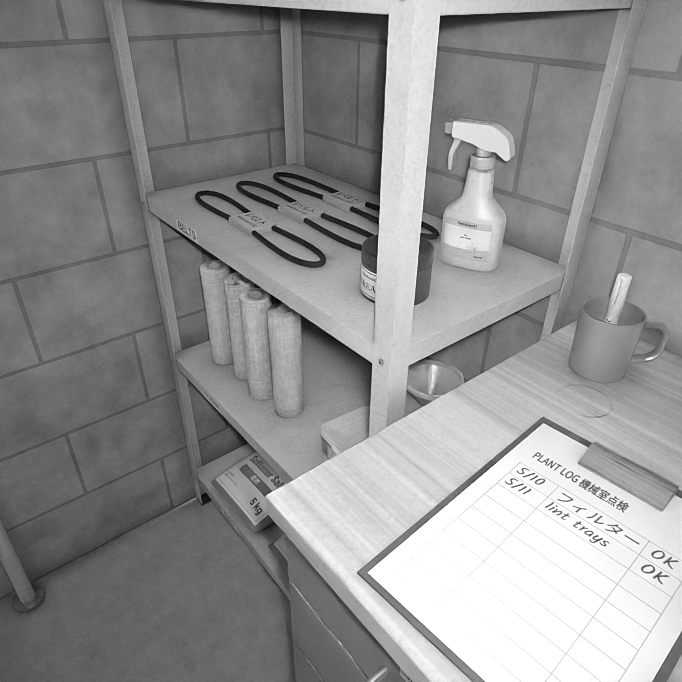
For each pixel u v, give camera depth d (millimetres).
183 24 1087
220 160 1258
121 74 1021
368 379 1297
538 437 648
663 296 787
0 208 1026
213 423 1588
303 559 610
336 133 1220
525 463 613
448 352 1174
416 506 566
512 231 948
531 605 474
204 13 1103
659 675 427
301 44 1212
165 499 1598
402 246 593
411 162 548
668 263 767
